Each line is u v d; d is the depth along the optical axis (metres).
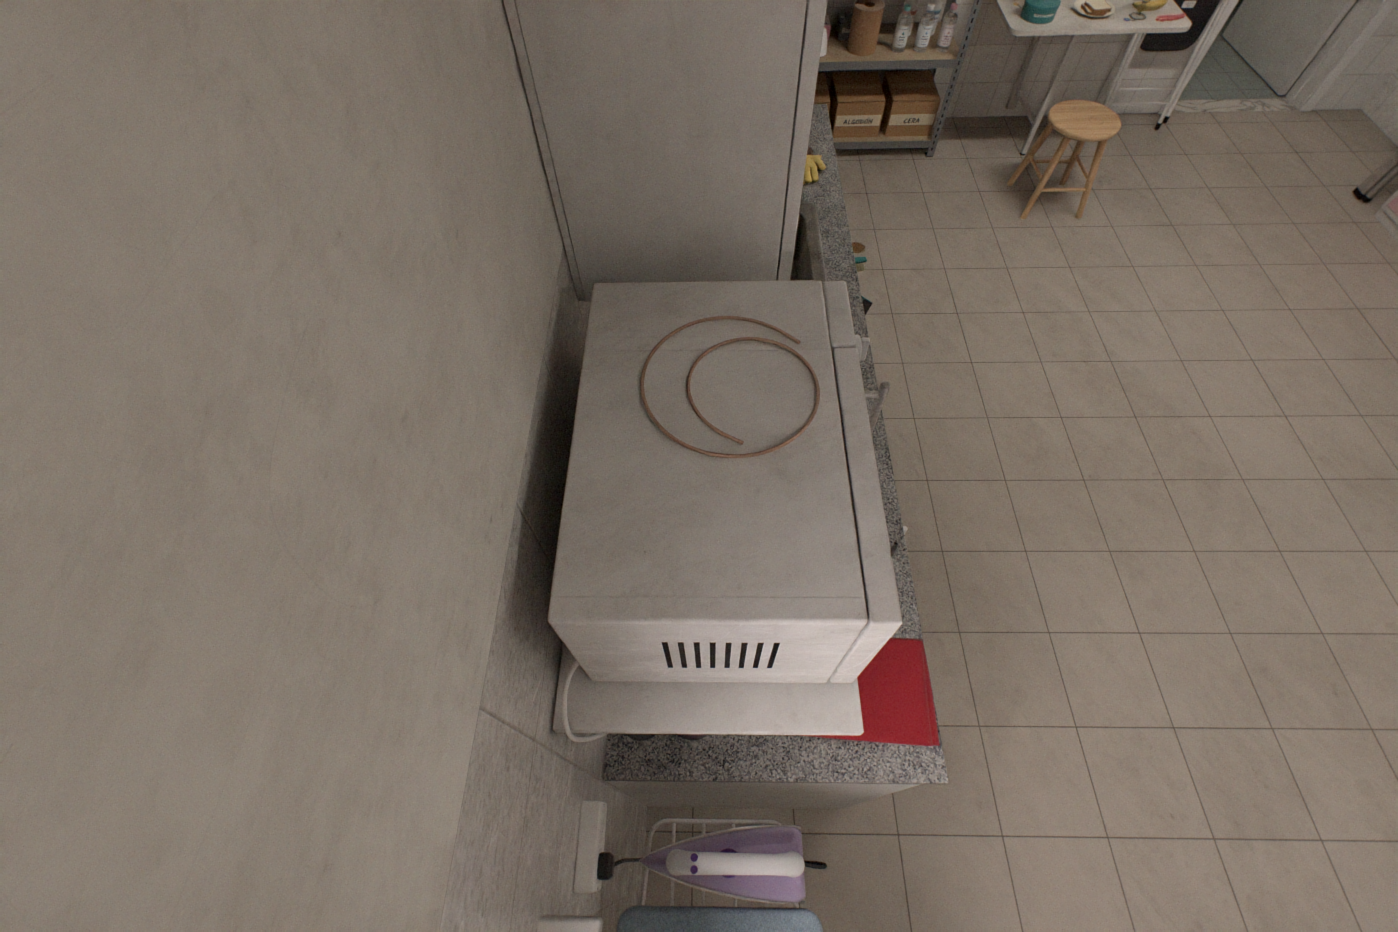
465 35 0.519
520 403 0.663
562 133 0.716
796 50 0.639
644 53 0.643
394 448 0.400
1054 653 2.109
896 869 1.804
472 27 0.534
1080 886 1.771
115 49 0.214
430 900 0.448
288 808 0.299
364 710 0.364
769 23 0.618
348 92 0.351
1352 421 2.562
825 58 3.166
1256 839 1.818
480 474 0.548
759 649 0.651
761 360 0.740
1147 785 1.898
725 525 0.628
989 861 1.808
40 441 0.189
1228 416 2.591
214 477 0.255
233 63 0.266
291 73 0.303
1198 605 2.182
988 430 2.587
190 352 0.244
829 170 2.068
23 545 0.184
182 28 0.241
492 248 0.580
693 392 0.717
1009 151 3.582
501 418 0.603
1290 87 3.754
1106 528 2.343
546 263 0.770
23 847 0.184
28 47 0.186
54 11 0.194
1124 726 1.985
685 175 0.759
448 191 0.484
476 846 0.535
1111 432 2.565
